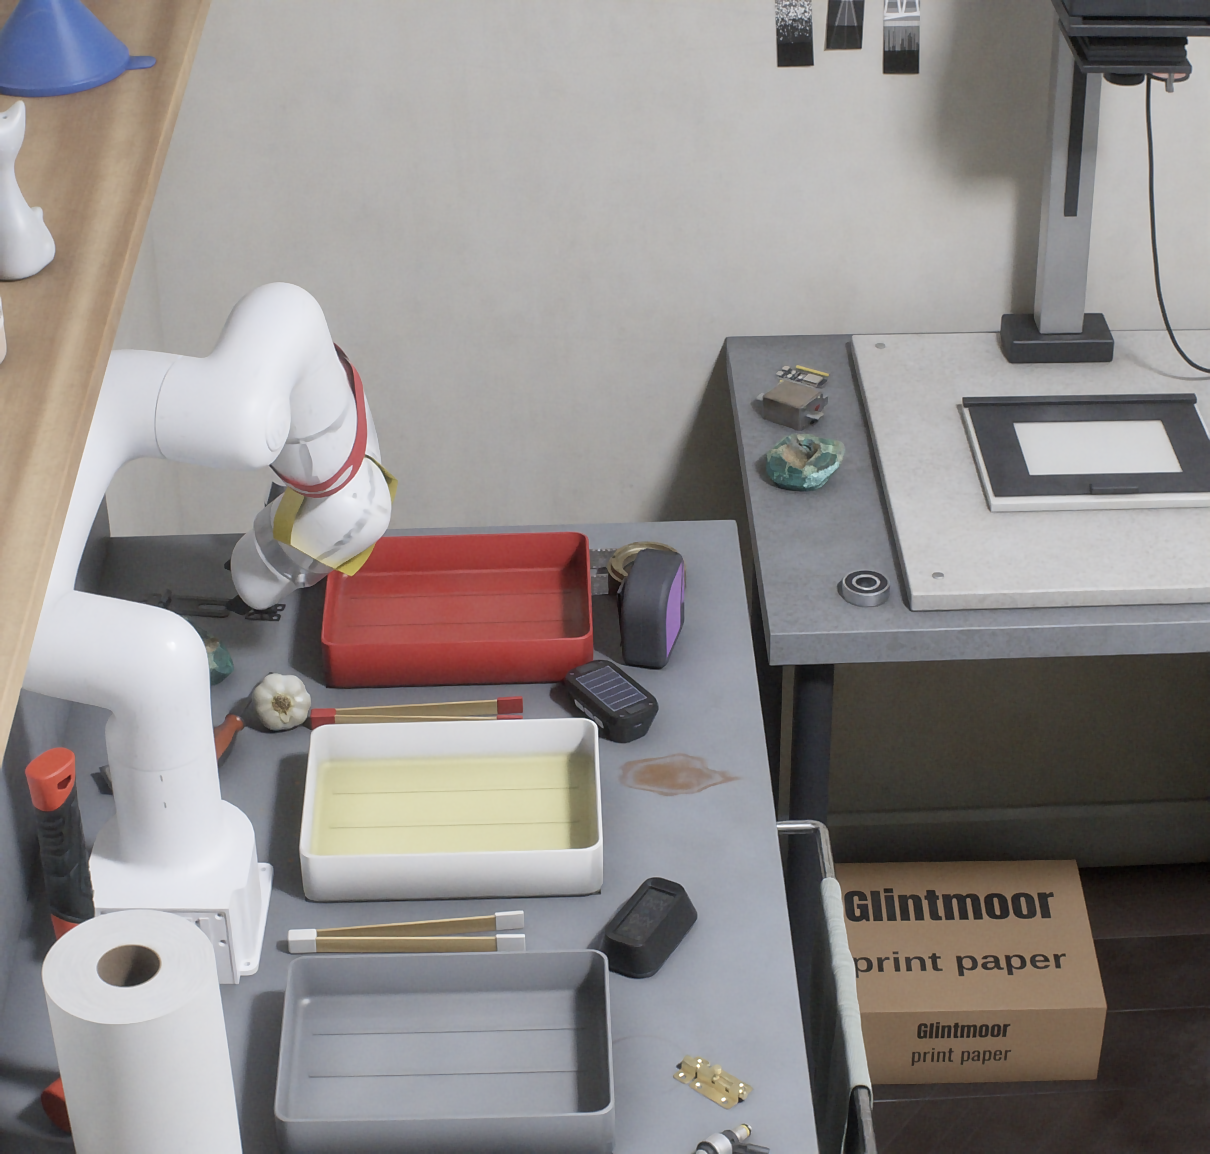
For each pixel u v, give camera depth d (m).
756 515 2.733
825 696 2.635
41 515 1.409
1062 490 2.696
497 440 3.136
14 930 2.016
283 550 2.207
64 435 1.481
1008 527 2.665
